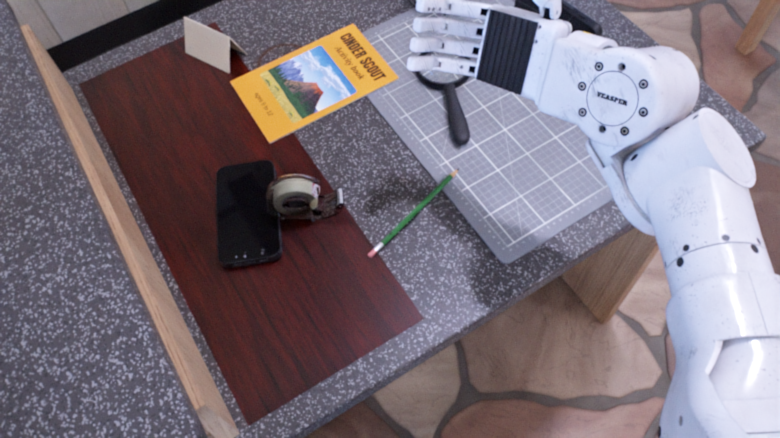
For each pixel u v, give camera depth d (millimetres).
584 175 852
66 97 848
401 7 1034
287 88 952
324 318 771
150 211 860
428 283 788
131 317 610
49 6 1871
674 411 447
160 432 554
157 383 576
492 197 842
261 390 730
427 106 924
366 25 1017
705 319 453
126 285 627
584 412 1440
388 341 753
